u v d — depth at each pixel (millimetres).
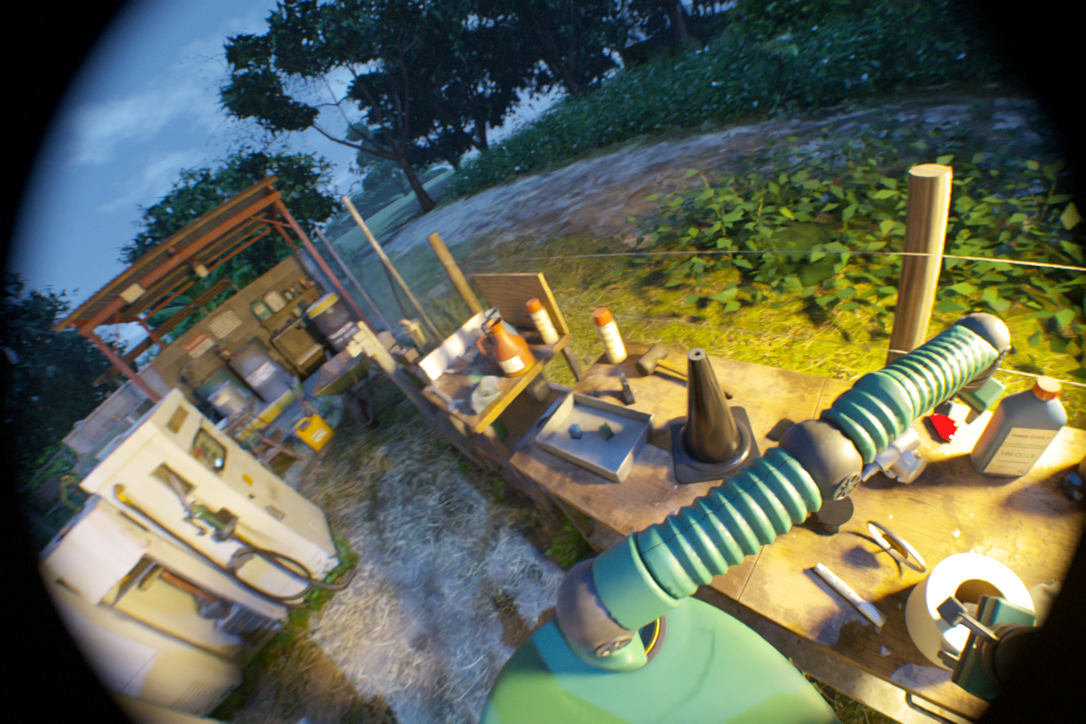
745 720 304
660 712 345
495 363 1583
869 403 317
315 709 1354
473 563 1770
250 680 1577
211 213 3398
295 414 4583
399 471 2638
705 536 334
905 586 444
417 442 2841
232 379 4544
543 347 1520
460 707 1215
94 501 1250
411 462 2666
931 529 481
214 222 3711
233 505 1594
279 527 1777
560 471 973
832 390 791
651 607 329
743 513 329
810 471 319
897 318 720
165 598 1495
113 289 2953
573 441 1036
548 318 1465
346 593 1895
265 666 1603
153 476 1310
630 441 951
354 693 1380
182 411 1687
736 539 325
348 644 1612
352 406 3109
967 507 469
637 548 367
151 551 1281
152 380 4420
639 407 1036
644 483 838
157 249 3071
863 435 308
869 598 461
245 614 1679
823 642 449
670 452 874
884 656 392
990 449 454
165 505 1355
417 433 2943
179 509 1403
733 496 344
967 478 500
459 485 2269
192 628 1506
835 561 531
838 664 718
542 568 1608
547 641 466
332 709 1337
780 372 907
